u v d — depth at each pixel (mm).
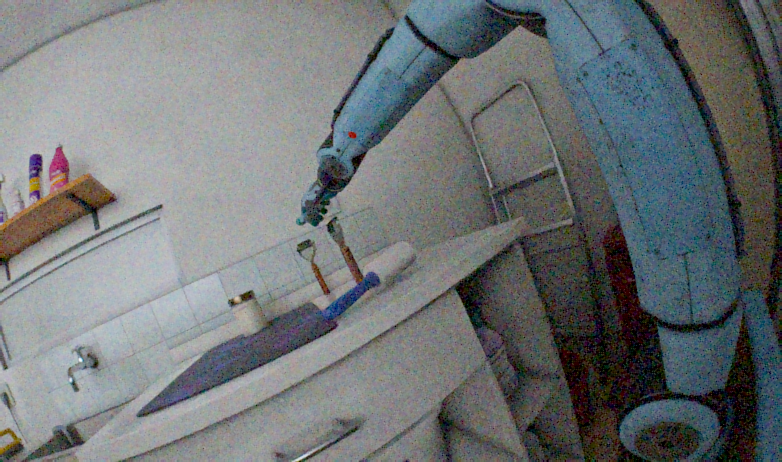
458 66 1303
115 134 650
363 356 349
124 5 655
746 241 301
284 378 279
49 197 374
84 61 573
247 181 871
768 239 244
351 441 306
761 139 219
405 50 243
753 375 94
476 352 433
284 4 1114
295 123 1002
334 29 1215
